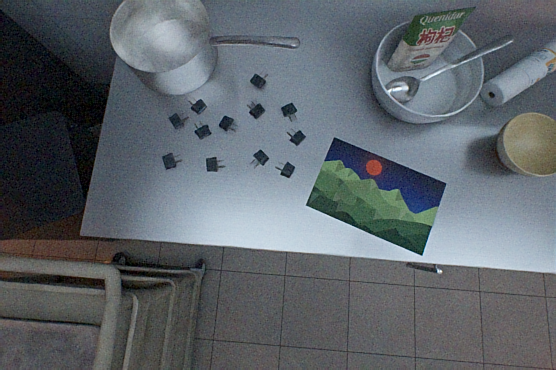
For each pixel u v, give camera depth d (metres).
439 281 1.499
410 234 0.710
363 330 1.454
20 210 0.940
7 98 1.020
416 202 0.725
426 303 1.478
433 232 0.713
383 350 1.436
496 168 0.744
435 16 0.632
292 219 0.720
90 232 0.715
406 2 0.840
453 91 0.779
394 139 0.759
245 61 0.805
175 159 0.750
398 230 0.712
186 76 0.718
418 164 0.746
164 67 0.796
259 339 1.447
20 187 0.954
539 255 0.701
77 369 0.742
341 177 0.738
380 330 1.454
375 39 0.817
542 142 0.719
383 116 0.772
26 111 1.111
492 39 0.816
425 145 0.756
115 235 0.713
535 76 0.732
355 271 1.509
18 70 0.931
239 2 0.841
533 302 1.478
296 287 1.495
